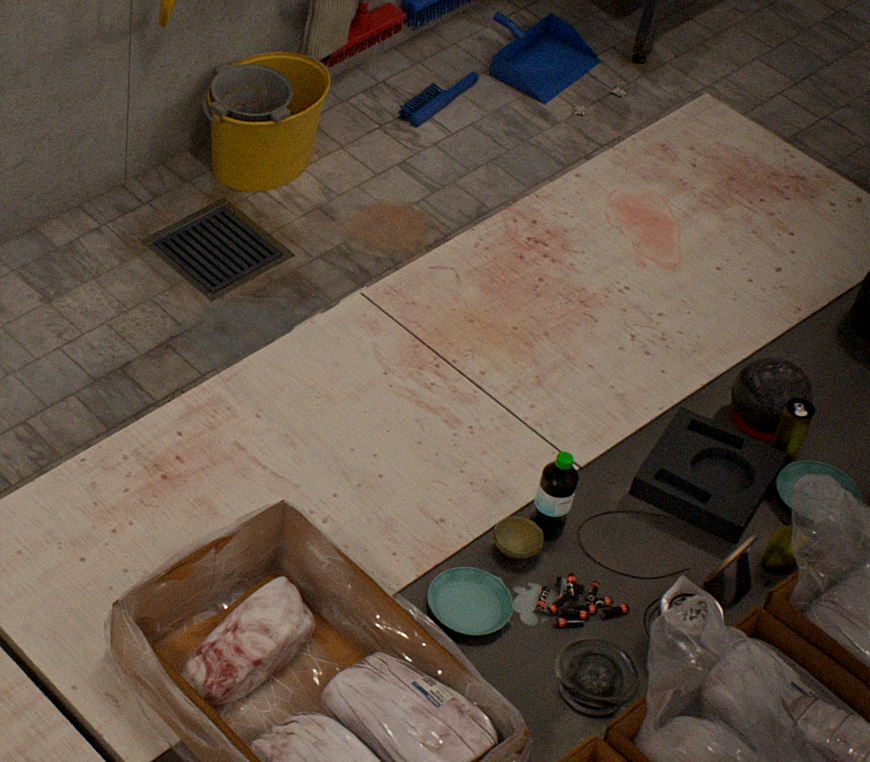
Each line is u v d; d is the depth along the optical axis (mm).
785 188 4356
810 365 3982
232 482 3695
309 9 5531
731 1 6289
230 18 5442
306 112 5403
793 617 3358
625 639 3490
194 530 3611
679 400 3899
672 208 4294
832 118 5902
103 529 3602
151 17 5217
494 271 4131
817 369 3975
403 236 5463
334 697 3255
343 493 3689
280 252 5398
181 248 5401
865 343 4033
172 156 5639
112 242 5391
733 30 6184
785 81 6017
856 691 3268
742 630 3343
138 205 5501
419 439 3793
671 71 6030
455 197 5587
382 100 5876
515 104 5890
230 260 5382
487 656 3449
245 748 3105
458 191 5606
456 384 3899
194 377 5053
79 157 5362
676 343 4008
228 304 5244
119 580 3523
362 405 3848
